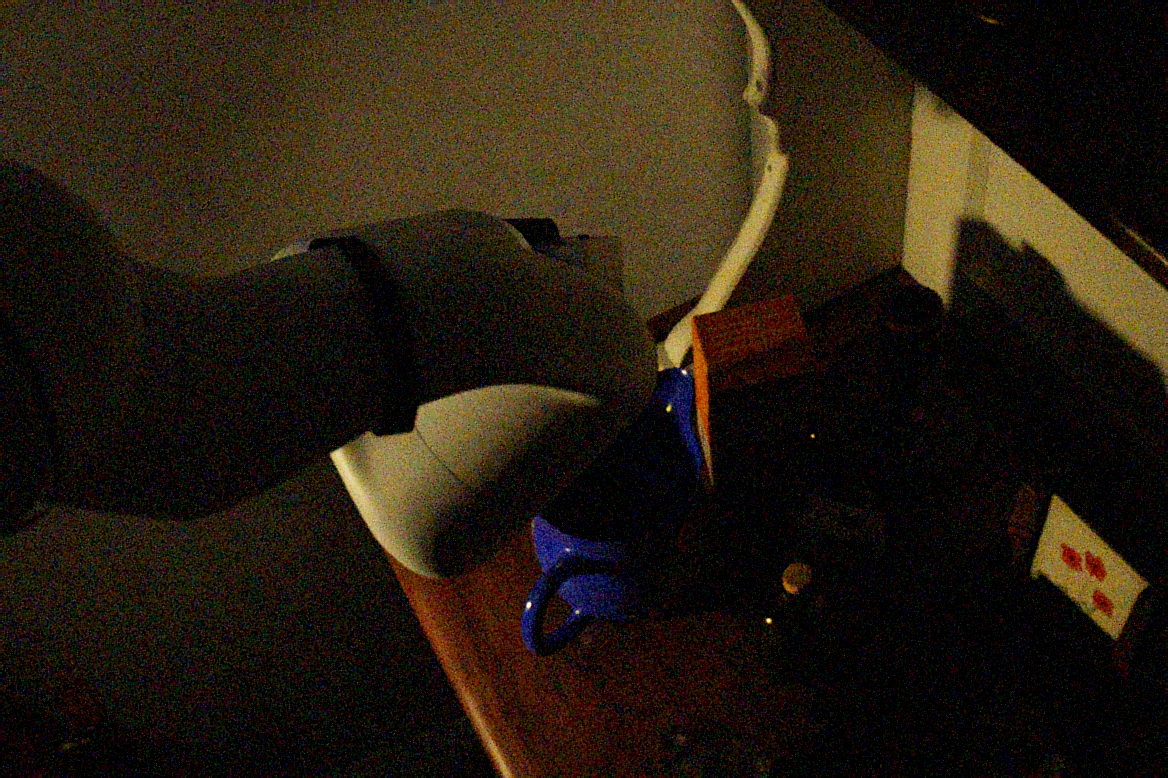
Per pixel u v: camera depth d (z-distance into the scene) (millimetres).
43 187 315
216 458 392
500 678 699
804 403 720
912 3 552
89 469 369
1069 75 492
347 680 1368
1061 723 582
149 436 377
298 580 1243
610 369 464
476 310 438
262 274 446
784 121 775
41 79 885
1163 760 549
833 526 642
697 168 1164
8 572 1097
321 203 1024
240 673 1292
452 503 487
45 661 1176
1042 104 482
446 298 437
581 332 463
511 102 1047
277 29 937
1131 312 662
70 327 298
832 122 793
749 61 1121
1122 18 495
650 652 694
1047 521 593
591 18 1037
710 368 724
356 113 996
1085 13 501
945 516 721
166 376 382
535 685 690
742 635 689
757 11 724
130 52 902
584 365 454
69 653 1181
